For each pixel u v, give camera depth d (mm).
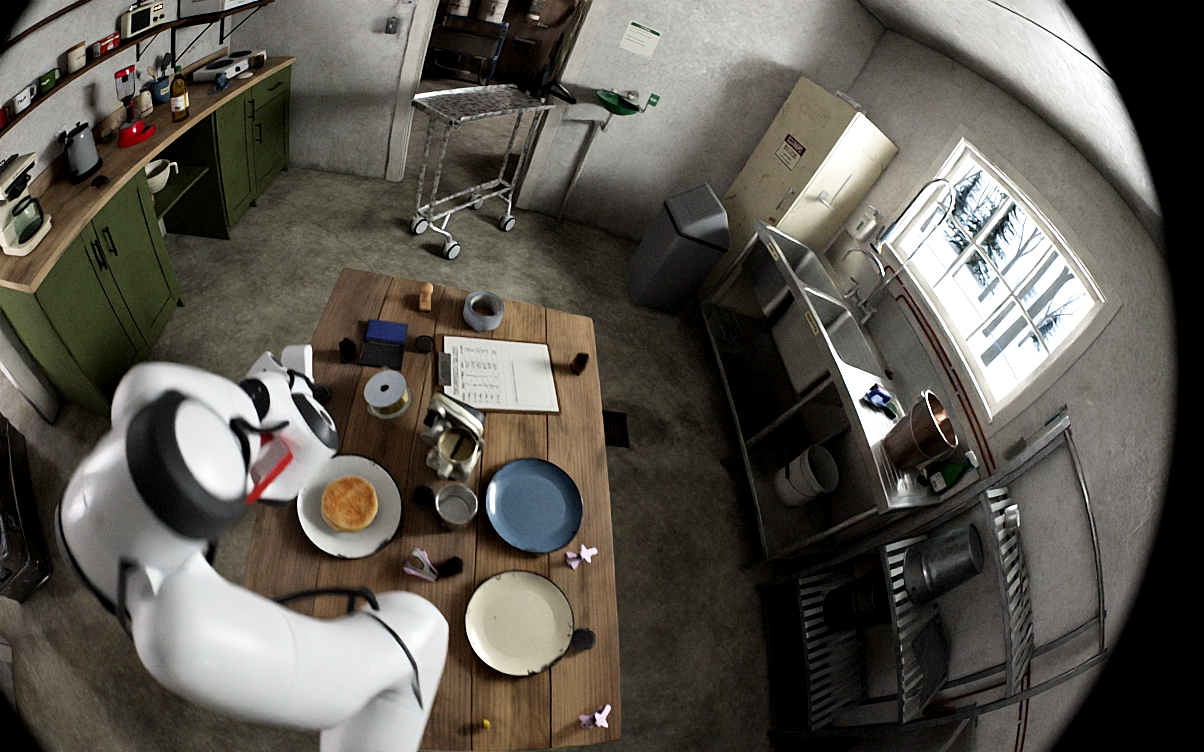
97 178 737
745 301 2701
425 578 723
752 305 2730
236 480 213
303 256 2051
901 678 809
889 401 1440
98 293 896
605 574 848
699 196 2237
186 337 1525
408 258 2290
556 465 974
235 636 176
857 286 1891
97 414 1115
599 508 942
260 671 179
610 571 856
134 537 150
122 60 774
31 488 722
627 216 3013
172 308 1471
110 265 932
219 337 1601
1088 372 549
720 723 1273
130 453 153
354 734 272
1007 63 540
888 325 1732
